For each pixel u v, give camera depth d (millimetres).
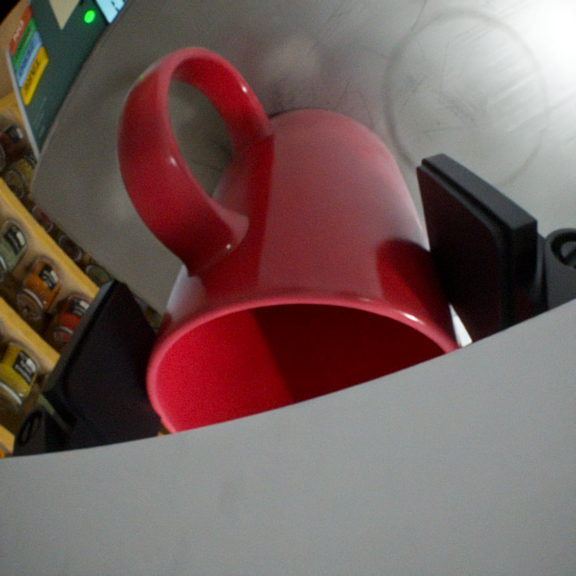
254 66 116
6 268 761
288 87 121
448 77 113
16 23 655
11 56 146
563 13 79
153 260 178
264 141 109
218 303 59
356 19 102
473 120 123
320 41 109
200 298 63
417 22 100
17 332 680
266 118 112
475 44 101
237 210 80
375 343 137
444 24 98
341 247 65
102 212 158
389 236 73
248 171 95
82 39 125
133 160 58
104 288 82
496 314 53
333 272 60
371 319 146
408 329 123
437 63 110
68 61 132
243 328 142
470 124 124
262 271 61
